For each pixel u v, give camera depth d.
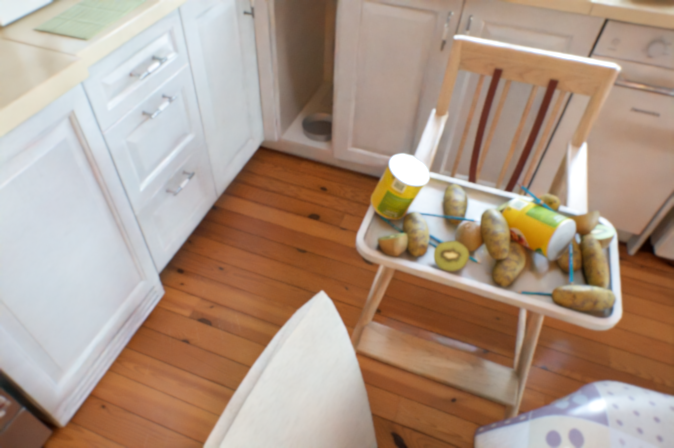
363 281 1.717
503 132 1.675
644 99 1.434
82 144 1.097
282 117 2.052
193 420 1.359
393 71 1.665
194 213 1.714
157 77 1.300
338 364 0.679
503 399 1.103
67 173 1.072
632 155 1.568
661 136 1.492
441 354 1.178
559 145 1.637
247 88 1.832
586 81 0.995
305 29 2.020
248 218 1.920
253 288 1.682
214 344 1.526
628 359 1.531
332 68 2.385
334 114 1.910
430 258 0.832
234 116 1.793
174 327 1.565
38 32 1.067
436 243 0.856
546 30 1.396
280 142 2.187
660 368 1.512
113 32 1.082
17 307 1.044
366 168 2.108
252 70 1.825
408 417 1.382
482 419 1.384
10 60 0.977
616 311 0.748
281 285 1.695
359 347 1.185
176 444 1.312
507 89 1.071
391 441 1.334
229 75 1.671
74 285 1.197
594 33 1.355
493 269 0.795
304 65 2.128
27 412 1.155
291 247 1.819
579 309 0.751
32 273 1.057
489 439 0.703
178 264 1.747
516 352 1.301
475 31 1.470
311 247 1.822
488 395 1.109
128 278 1.409
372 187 2.071
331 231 1.883
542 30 1.401
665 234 1.735
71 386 1.296
